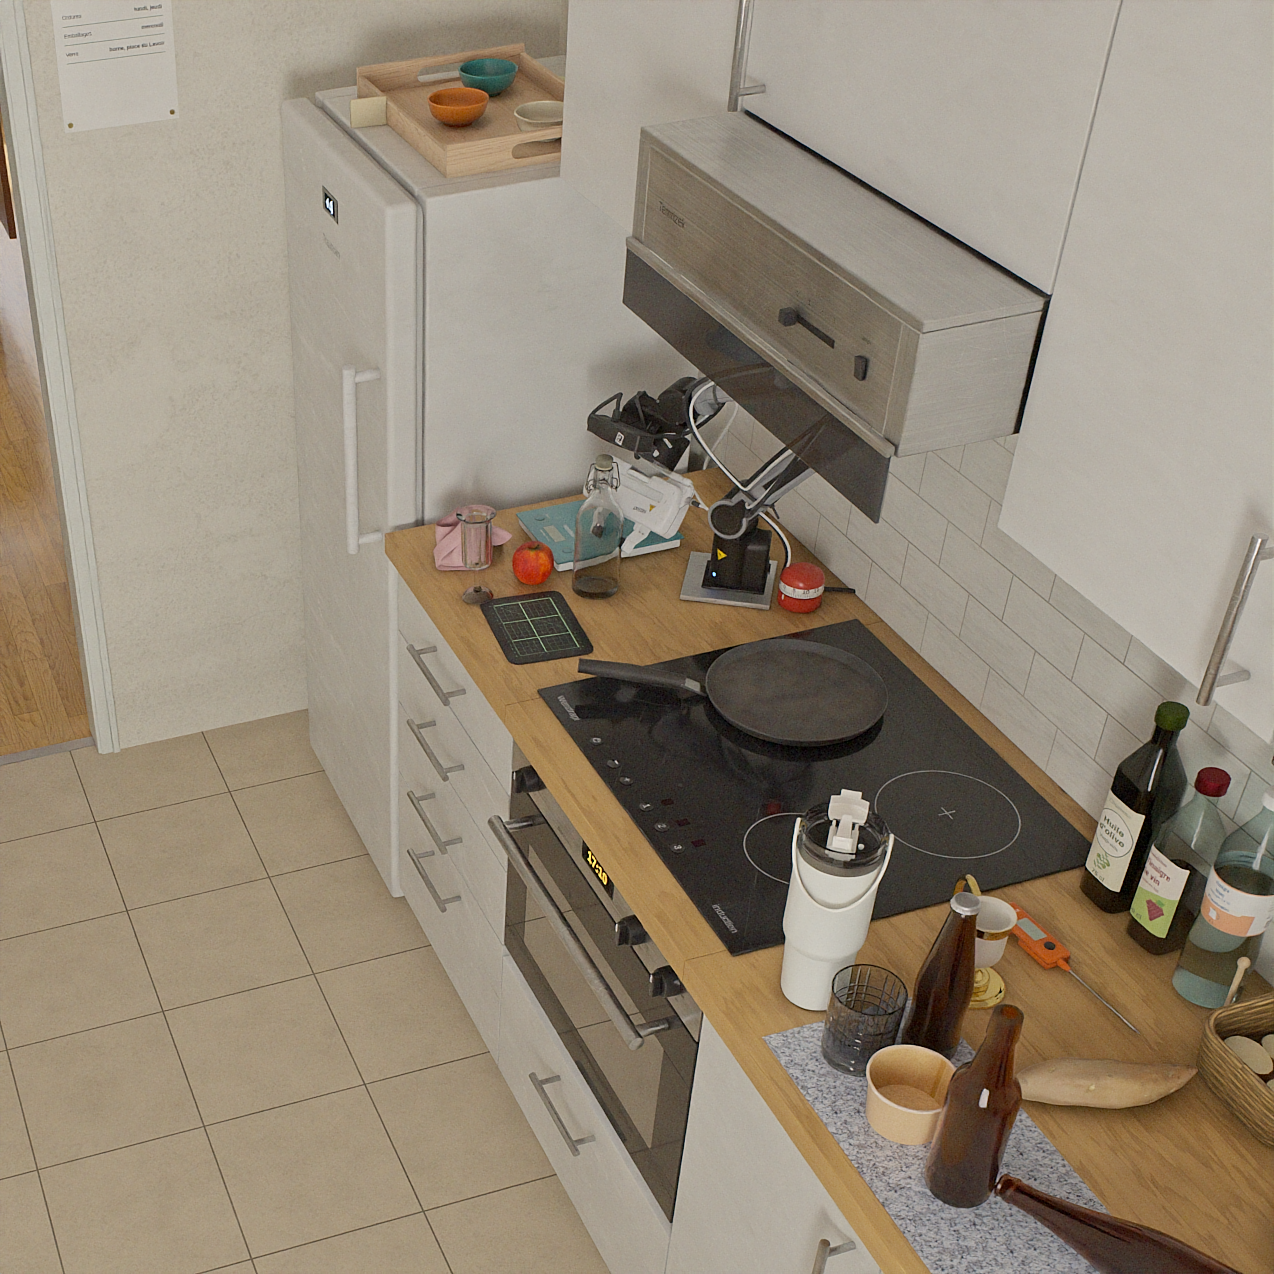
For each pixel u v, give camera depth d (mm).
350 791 3670
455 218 2693
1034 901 2201
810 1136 1934
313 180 2974
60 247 3296
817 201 1903
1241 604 1484
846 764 2420
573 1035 2673
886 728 2477
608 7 2400
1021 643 2380
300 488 3513
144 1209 3024
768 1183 2116
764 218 1891
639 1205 2561
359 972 3439
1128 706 2203
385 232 2684
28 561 4688
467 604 2783
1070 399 1689
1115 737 2239
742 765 2430
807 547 2858
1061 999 2072
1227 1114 1929
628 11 2350
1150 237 1544
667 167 2069
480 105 2839
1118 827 2110
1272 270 1425
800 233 1839
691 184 2024
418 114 2935
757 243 1915
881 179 1898
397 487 2953
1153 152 1519
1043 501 1760
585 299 2842
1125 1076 1911
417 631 2981
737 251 1959
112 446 3572
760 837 2313
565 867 2545
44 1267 2942
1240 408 1489
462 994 3207
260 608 3912
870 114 1891
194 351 3499
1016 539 1814
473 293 2778
